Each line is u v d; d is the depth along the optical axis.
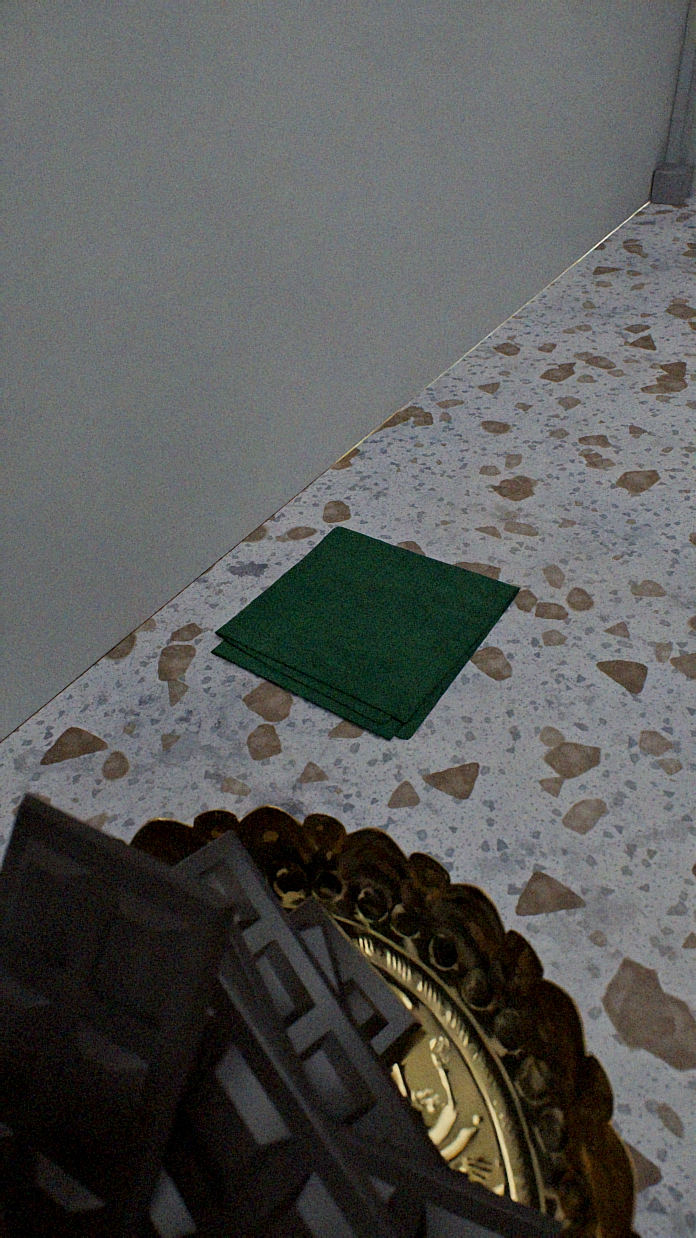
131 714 0.432
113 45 0.350
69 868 0.182
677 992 0.303
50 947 0.180
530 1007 0.277
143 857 0.179
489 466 0.584
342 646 0.451
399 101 0.526
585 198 0.832
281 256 0.481
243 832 0.329
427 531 0.532
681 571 0.481
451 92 0.572
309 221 0.492
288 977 0.243
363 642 0.452
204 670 0.452
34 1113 0.180
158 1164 0.169
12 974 0.187
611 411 0.628
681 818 0.358
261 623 0.471
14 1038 0.180
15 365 0.361
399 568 0.497
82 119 0.349
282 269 0.486
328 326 0.542
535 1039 0.273
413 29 0.514
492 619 0.458
